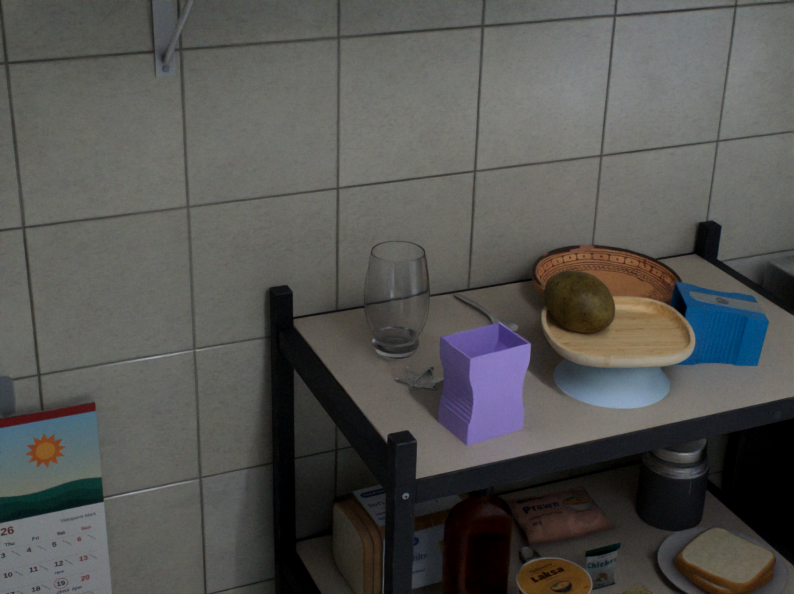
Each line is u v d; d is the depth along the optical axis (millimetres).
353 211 1721
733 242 2014
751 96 1913
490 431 1460
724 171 1949
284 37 1585
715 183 1952
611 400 1538
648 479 1917
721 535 1863
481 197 1793
